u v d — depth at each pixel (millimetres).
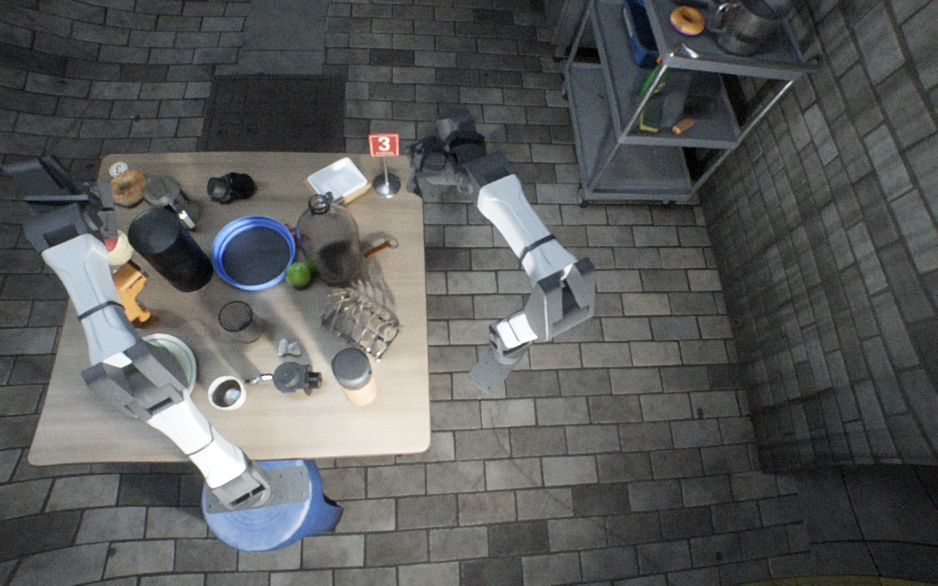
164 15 2332
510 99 2376
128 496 1610
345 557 1633
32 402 1673
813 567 1788
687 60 1395
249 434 1027
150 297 1099
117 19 2284
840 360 1520
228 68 2258
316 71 2302
